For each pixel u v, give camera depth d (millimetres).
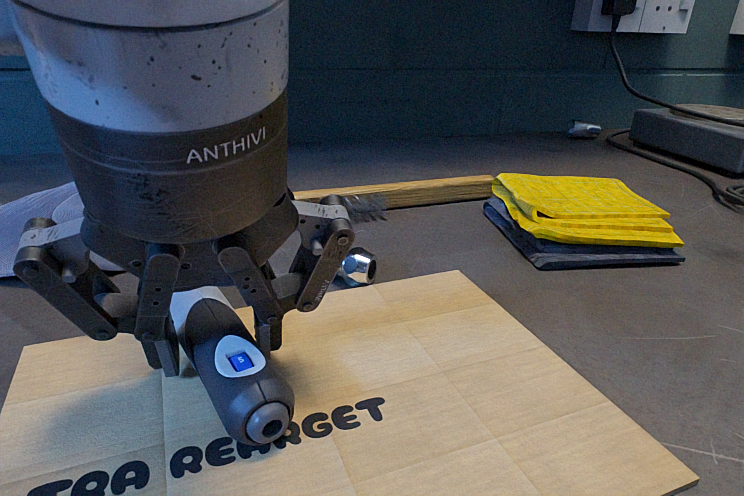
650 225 433
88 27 116
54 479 214
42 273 192
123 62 121
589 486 219
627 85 800
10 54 141
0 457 223
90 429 239
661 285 395
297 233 463
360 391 269
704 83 981
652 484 221
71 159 153
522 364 294
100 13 113
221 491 211
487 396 268
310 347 302
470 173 653
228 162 152
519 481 220
